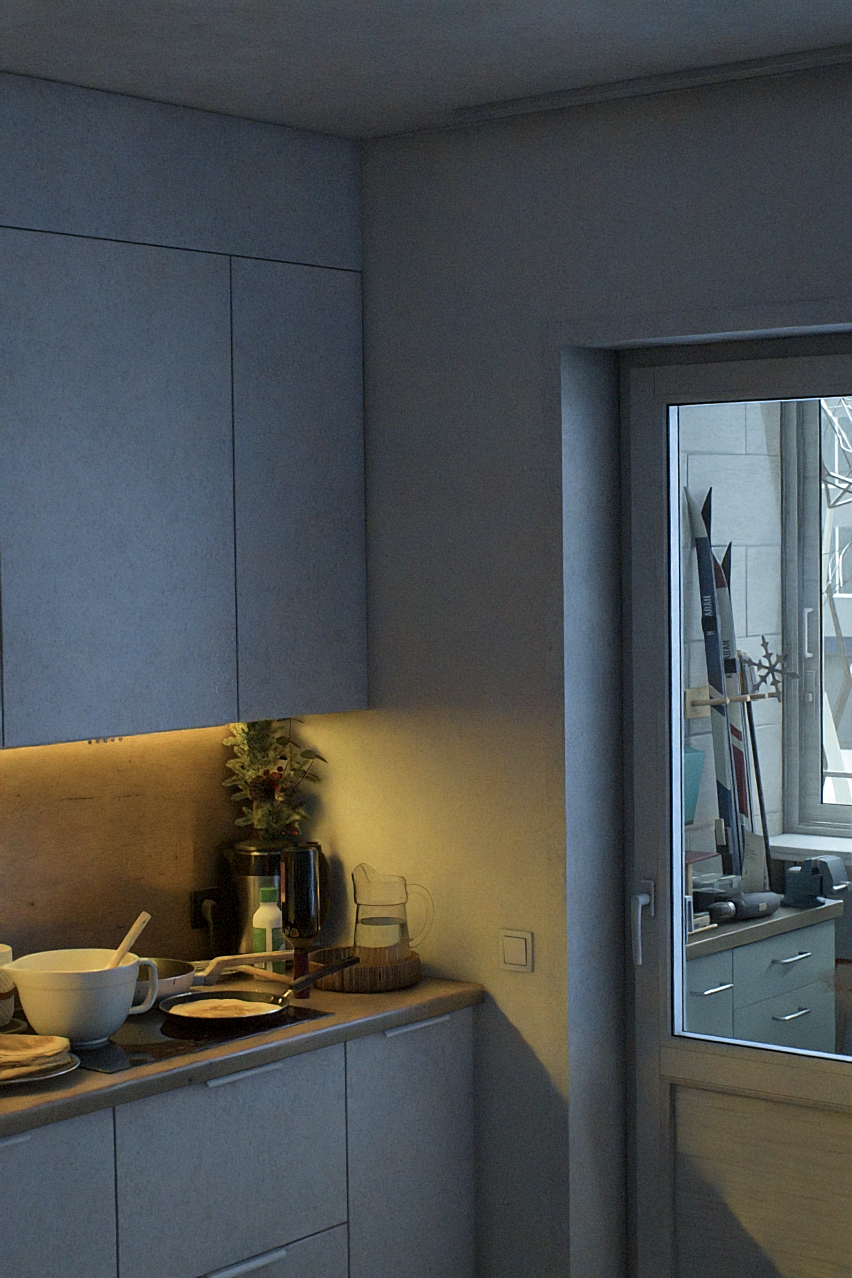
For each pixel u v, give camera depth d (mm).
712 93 4107
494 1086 4539
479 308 4472
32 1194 3636
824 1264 4309
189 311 4263
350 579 4646
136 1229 3821
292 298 4490
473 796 4539
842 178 3948
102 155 4083
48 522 3998
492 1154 4551
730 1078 4393
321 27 3605
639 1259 4550
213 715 4337
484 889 4532
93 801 4493
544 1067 4457
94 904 4501
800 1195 4336
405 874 4663
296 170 4494
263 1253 4077
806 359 4213
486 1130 4558
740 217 4083
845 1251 4279
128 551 4152
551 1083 4443
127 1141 3800
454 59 3863
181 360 4250
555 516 4372
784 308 4029
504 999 4513
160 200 4200
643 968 4512
